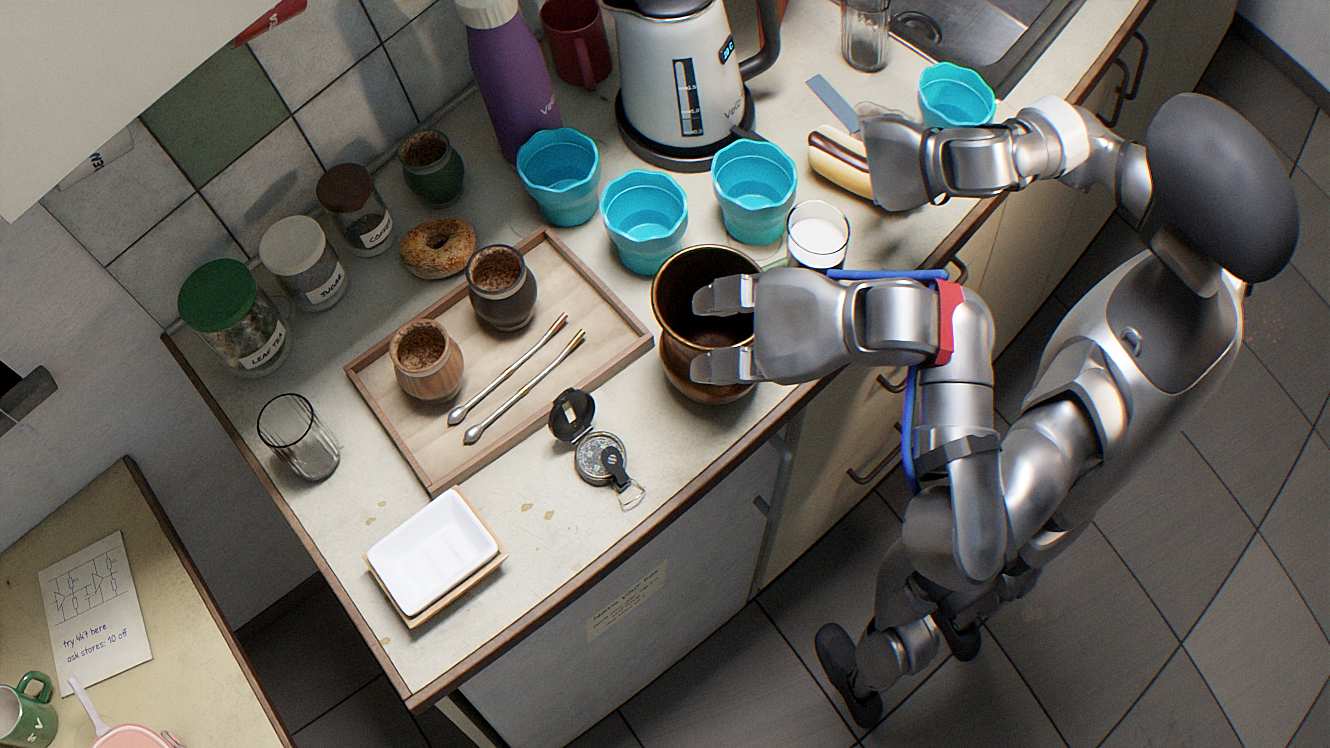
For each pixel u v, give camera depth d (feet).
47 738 4.182
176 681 3.958
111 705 4.110
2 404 4.056
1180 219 0.807
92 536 4.544
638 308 2.772
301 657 6.220
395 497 3.134
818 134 2.322
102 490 4.616
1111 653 2.736
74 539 4.606
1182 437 2.575
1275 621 1.828
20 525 4.766
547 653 3.303
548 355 2.926
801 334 1.628
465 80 3.477
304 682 6.136
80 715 4.188
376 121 3.523
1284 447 1.904
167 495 4.981
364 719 5.771
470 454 2.994
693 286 2.387
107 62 1.939
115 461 4.640
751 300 1.813
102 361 4.113
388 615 2.993
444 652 2.823
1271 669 1.795
